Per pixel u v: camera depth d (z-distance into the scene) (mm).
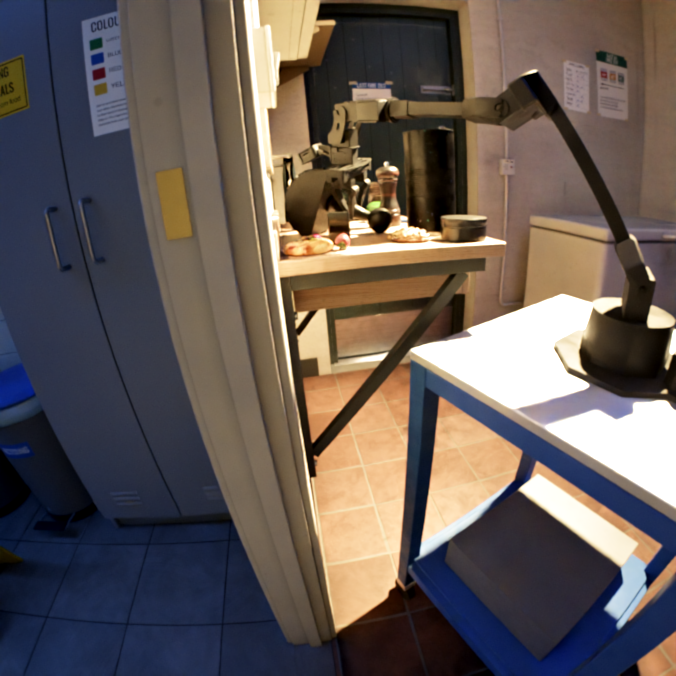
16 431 901
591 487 295
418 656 680
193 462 977
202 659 695
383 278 565
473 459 1310
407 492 663
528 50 1442
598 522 634
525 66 1479
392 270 561
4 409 858
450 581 677
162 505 1037
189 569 957
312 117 1605
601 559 552
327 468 1363
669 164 1558
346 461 1390
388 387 1872
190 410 906
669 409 322
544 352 490
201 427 434
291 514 511
